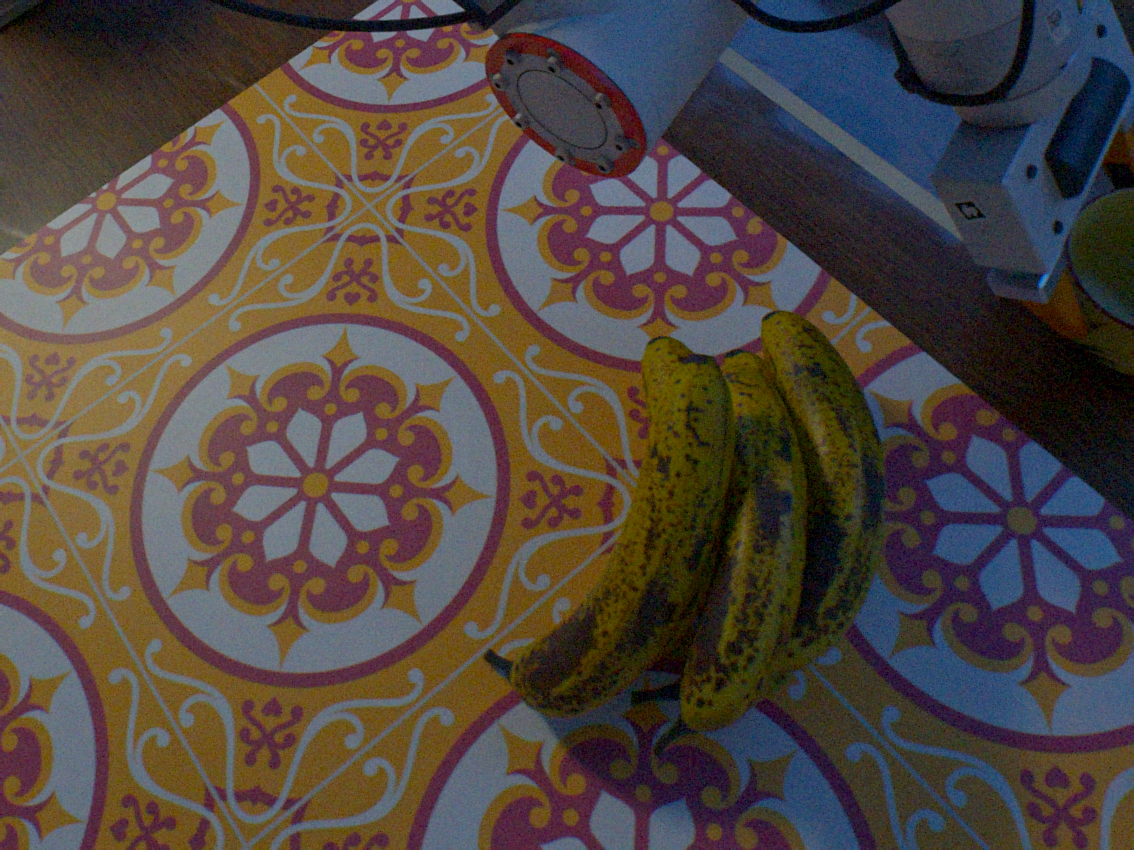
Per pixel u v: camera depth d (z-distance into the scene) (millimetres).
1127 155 610
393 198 773
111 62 900
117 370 726
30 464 695
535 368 679
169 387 713
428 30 862
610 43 511
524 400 668
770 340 605
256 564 633
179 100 863
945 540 575
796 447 540
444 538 625
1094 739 506
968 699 527
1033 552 563
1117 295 633
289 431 681
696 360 542
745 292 685
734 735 537
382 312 721
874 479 541
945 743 518
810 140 744
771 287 684
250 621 613
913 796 507
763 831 509
